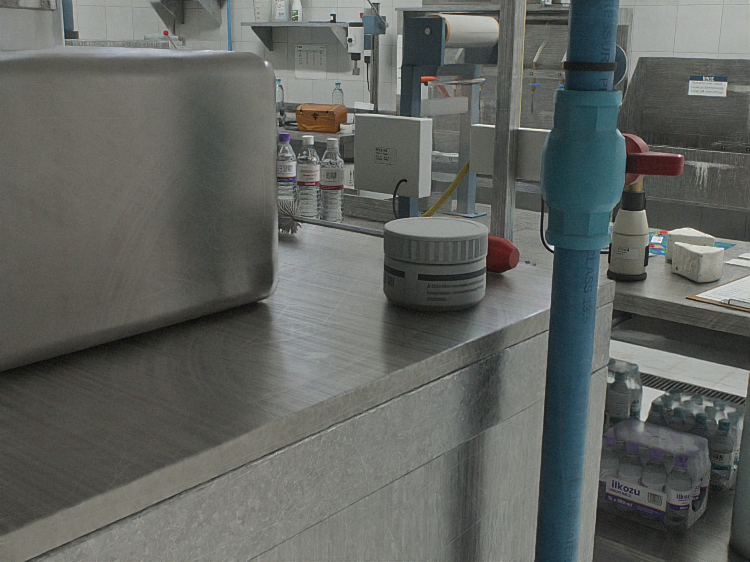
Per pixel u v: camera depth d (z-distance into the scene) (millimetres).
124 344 431
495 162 2104
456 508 468
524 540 532
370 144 2507
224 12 6193
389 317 478
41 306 390
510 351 474
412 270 483
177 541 321
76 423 344
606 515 2242
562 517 481
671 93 4387
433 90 5176
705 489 2231
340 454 382
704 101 4297
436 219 521
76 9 5933
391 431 407
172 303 444
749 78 4154
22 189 375
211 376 393
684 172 3818
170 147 427
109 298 416
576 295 451
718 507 2287
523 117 4886
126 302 423
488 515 495
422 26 2411
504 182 2099
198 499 326
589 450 569
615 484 2222
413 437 421
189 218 442
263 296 493
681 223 4500
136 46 3456
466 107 2611
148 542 312
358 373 399
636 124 4458
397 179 2472
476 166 2186
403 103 2481
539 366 501
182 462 317
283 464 357
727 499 2328
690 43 4312
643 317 4598
